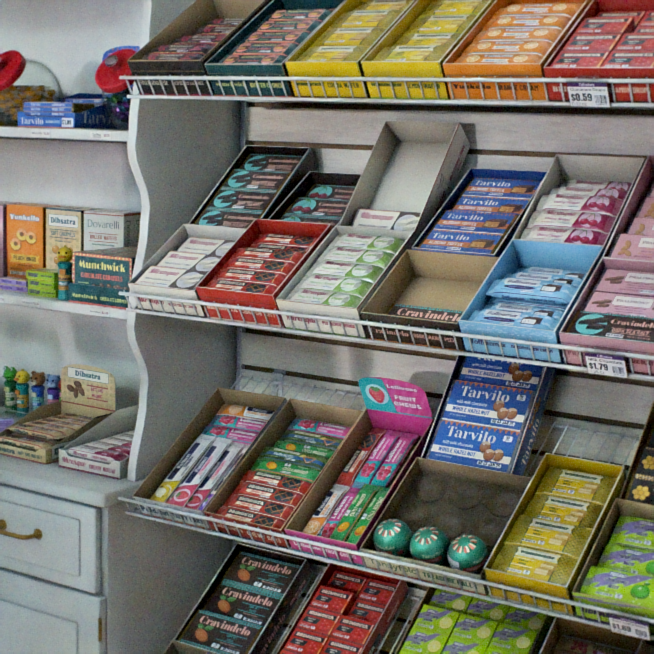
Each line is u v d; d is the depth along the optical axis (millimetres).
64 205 2910
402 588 2499
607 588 1915
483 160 2336
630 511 2047
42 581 2509
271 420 2455
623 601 1889
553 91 1869
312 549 2192
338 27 2148
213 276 2265
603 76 1813
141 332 2443
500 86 1907
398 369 2483
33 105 2536
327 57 2059
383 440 2361
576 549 1984
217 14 2447
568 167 2224
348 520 2199
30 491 2503
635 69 1781
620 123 2192
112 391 2732
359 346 2539
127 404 2877
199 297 2250
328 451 2377
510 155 2321
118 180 2816
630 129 2184
